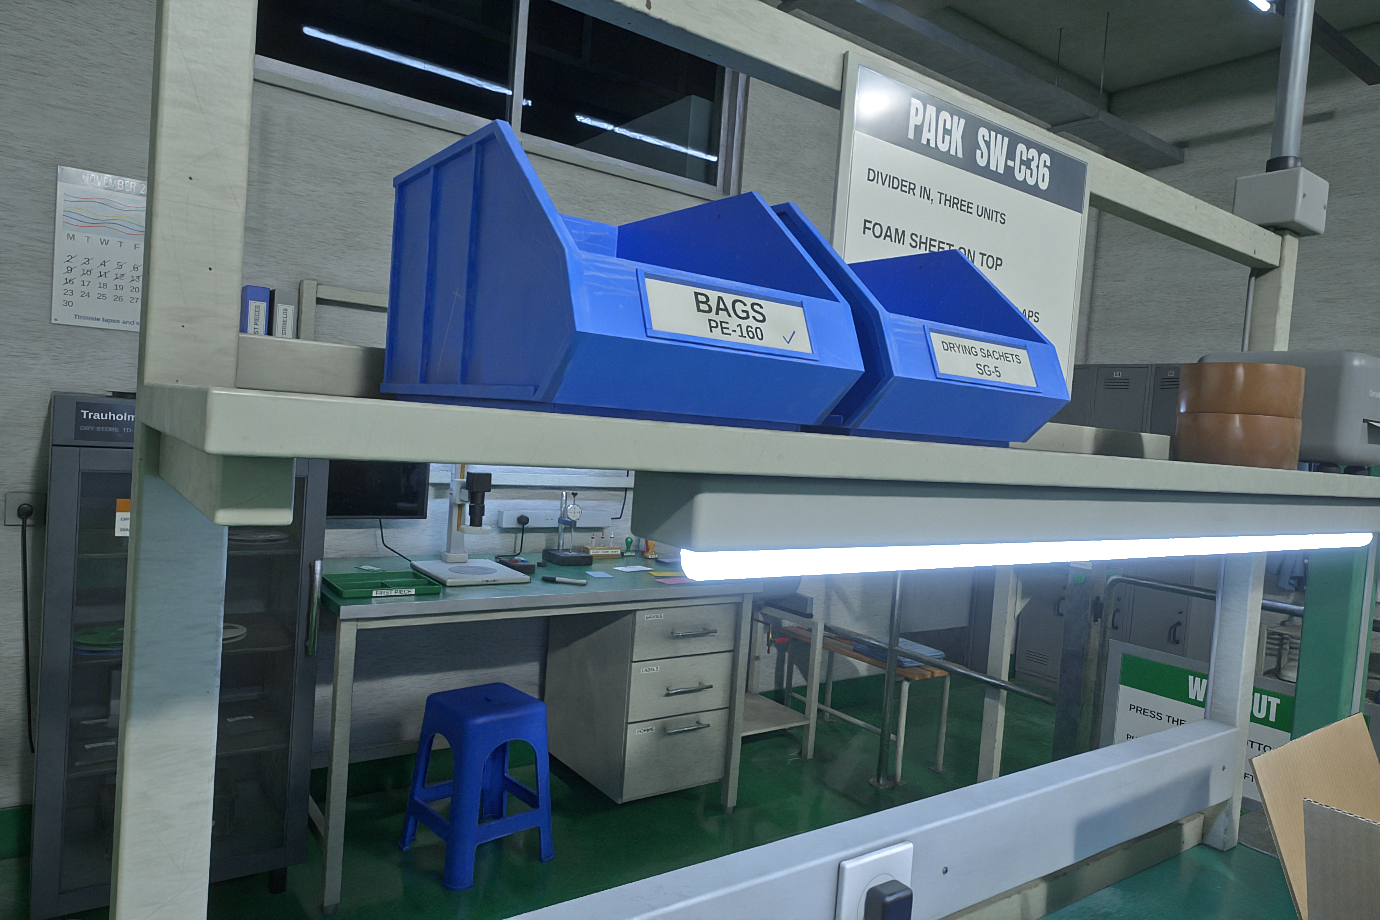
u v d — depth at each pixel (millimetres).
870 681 4400
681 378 363
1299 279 4430
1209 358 1022
